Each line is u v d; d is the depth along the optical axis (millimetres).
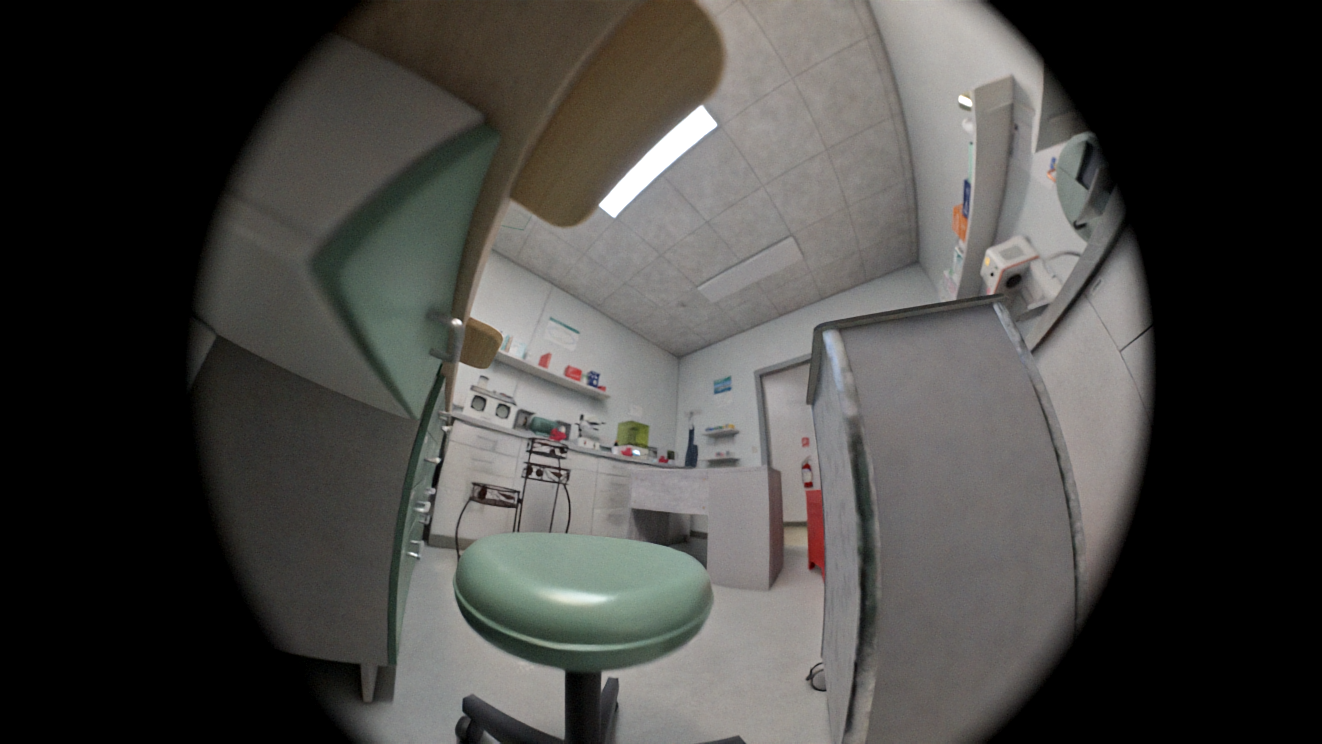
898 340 342
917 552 213
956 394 263
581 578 205
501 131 107
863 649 182
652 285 2886
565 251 2435
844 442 362
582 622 146
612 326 3460
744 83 1057
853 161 1372
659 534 2048
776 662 497
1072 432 204
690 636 181
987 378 240
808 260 2353
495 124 102
